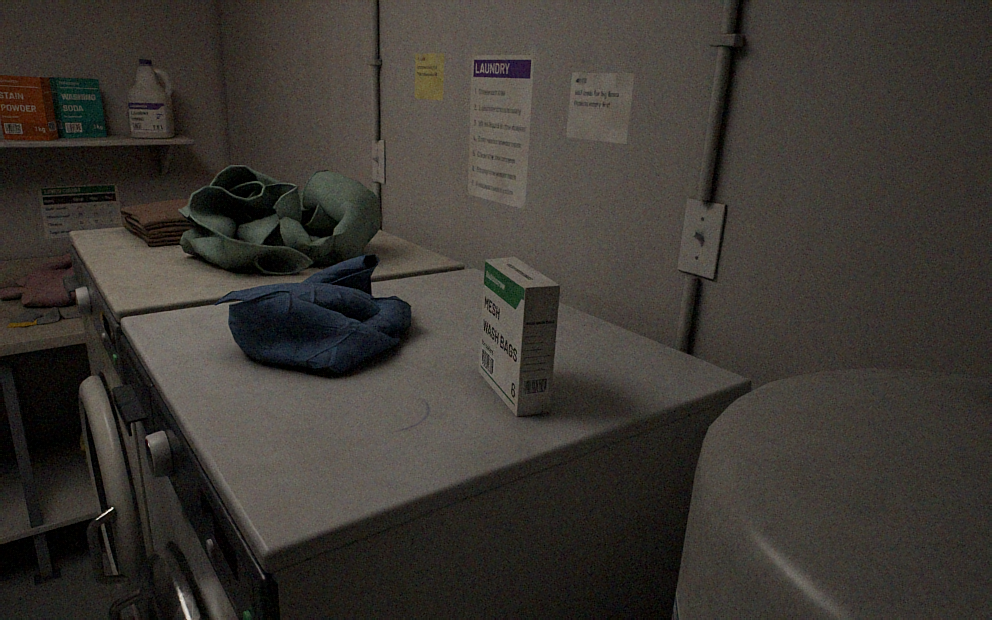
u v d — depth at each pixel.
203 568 0.820
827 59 0.859
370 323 0.989
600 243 1.233
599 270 1.246
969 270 0.768
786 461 0.466
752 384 1.023
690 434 0.893
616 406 0.848
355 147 1.979
